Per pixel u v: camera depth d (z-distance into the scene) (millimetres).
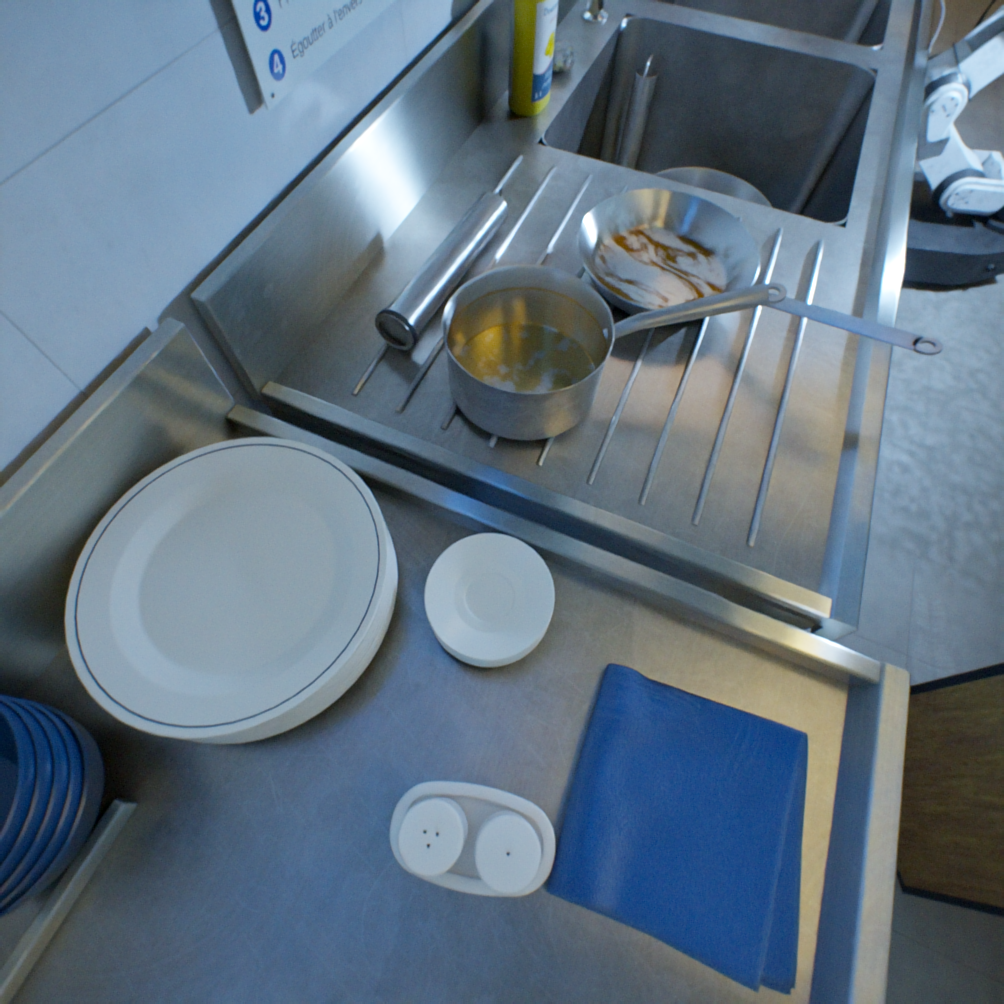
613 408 670
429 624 543
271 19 512
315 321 713
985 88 2753
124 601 482
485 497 638
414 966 421
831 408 677
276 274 614
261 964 420
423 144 802
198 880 443
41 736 391
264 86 531
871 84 1057
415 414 660
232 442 547
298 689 441
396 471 589
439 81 781
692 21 1134
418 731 498
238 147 546
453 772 483
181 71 466
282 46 534
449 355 596
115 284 479
